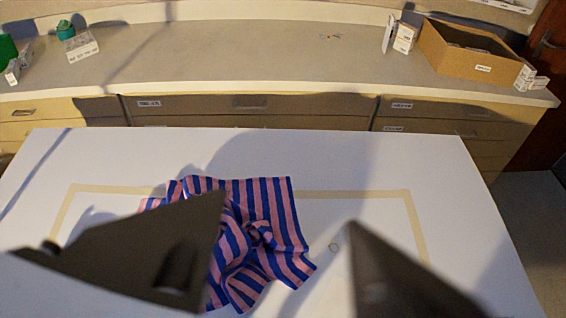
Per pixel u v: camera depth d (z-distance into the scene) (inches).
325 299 19.01
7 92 33.36
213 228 3.22
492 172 52.09
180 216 3.26
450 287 3.17
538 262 55.16
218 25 46.13
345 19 48.66
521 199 68.02
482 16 47.60
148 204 23.09
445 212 24.02
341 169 27.00
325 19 48.65
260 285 18.71
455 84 37.77
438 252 21.42
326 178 26.23
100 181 24.83
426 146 29.59
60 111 37.28
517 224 62.59
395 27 41.60
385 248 3.86
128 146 27.89
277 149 28.39
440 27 43.52
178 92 36.63
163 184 25.02
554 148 67.76
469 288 19.22
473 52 35.91
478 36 43.45
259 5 46.51
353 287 3.88
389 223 23.24
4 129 38.66
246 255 19.83
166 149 27.82
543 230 61.10
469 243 21.89
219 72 36.27
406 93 37.18
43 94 34.13
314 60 39.22
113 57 38.87
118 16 45.72
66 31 40.94
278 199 24.28
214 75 35.77
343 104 39.14
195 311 1.98
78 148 27.43
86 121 38.99
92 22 45.81
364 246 3.91
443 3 46.40
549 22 41.52
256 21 47.60
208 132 29.62
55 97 35.47
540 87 39.75
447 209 24.24
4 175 24.41
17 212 21.78
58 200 23.09
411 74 38.47
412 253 21.41
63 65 37.75
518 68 36.39
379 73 37.95
